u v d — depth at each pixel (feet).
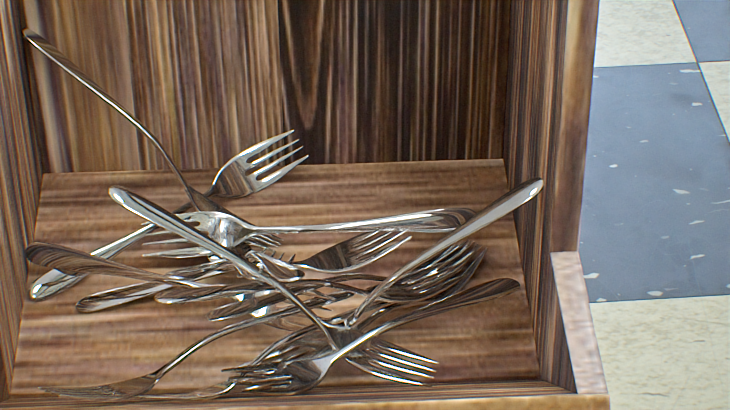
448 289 3.264
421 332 3.187
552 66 2.837
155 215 2.928
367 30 3.382
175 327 3.201
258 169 3.557
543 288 3.032
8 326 3.086
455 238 3.001
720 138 4.966
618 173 4.846
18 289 3.204
